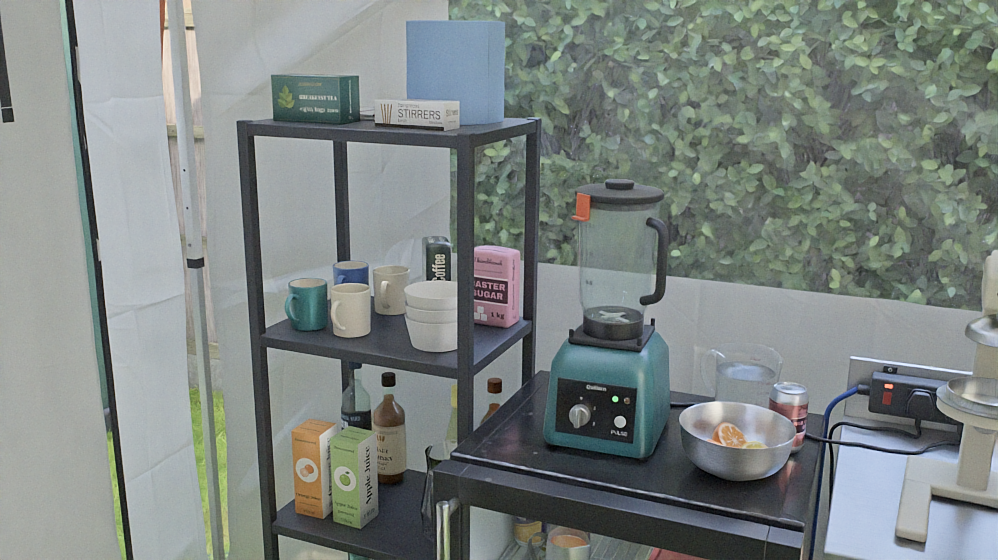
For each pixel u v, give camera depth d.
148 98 2.267
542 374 1.974
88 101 2.101
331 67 2.175
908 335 1.841
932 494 1.460
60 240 2.075
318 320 1.905
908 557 1.292
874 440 1.668
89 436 2.219
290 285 1.890
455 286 1.857
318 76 1.741
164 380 2.437
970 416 1.275
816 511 1.822
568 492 1.474
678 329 2.020
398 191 2.184
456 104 1.686
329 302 2.110
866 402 1.754
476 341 1.853
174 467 2.512
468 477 1.522
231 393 2.551
